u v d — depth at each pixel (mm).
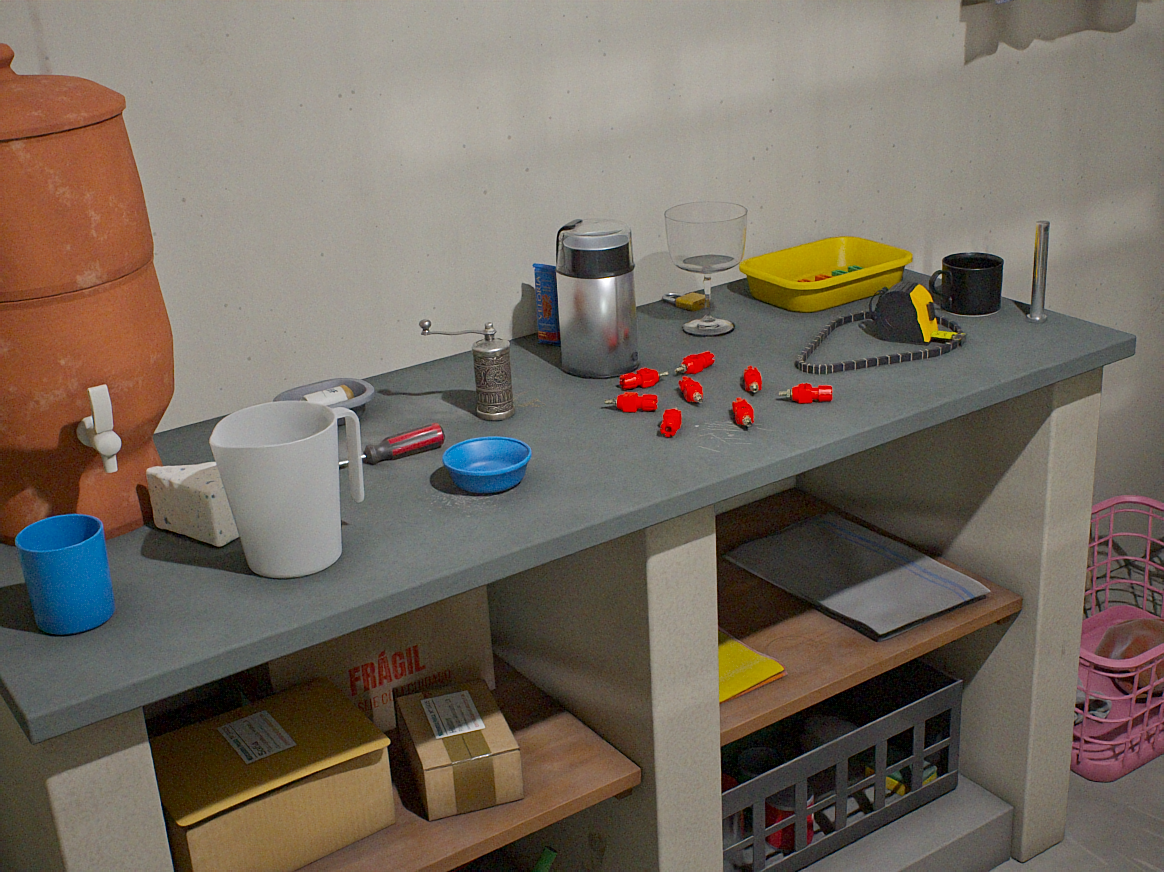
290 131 1898
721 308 2250
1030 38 2591
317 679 1855
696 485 1683
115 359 1554
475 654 2009
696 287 2340
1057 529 2148
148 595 1512
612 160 2183
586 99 2128
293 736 1724
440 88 1996
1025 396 2101
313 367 2013
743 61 2262
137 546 1615
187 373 1916
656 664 1782
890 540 2345
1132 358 3025
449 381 2026
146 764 1441
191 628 1445
